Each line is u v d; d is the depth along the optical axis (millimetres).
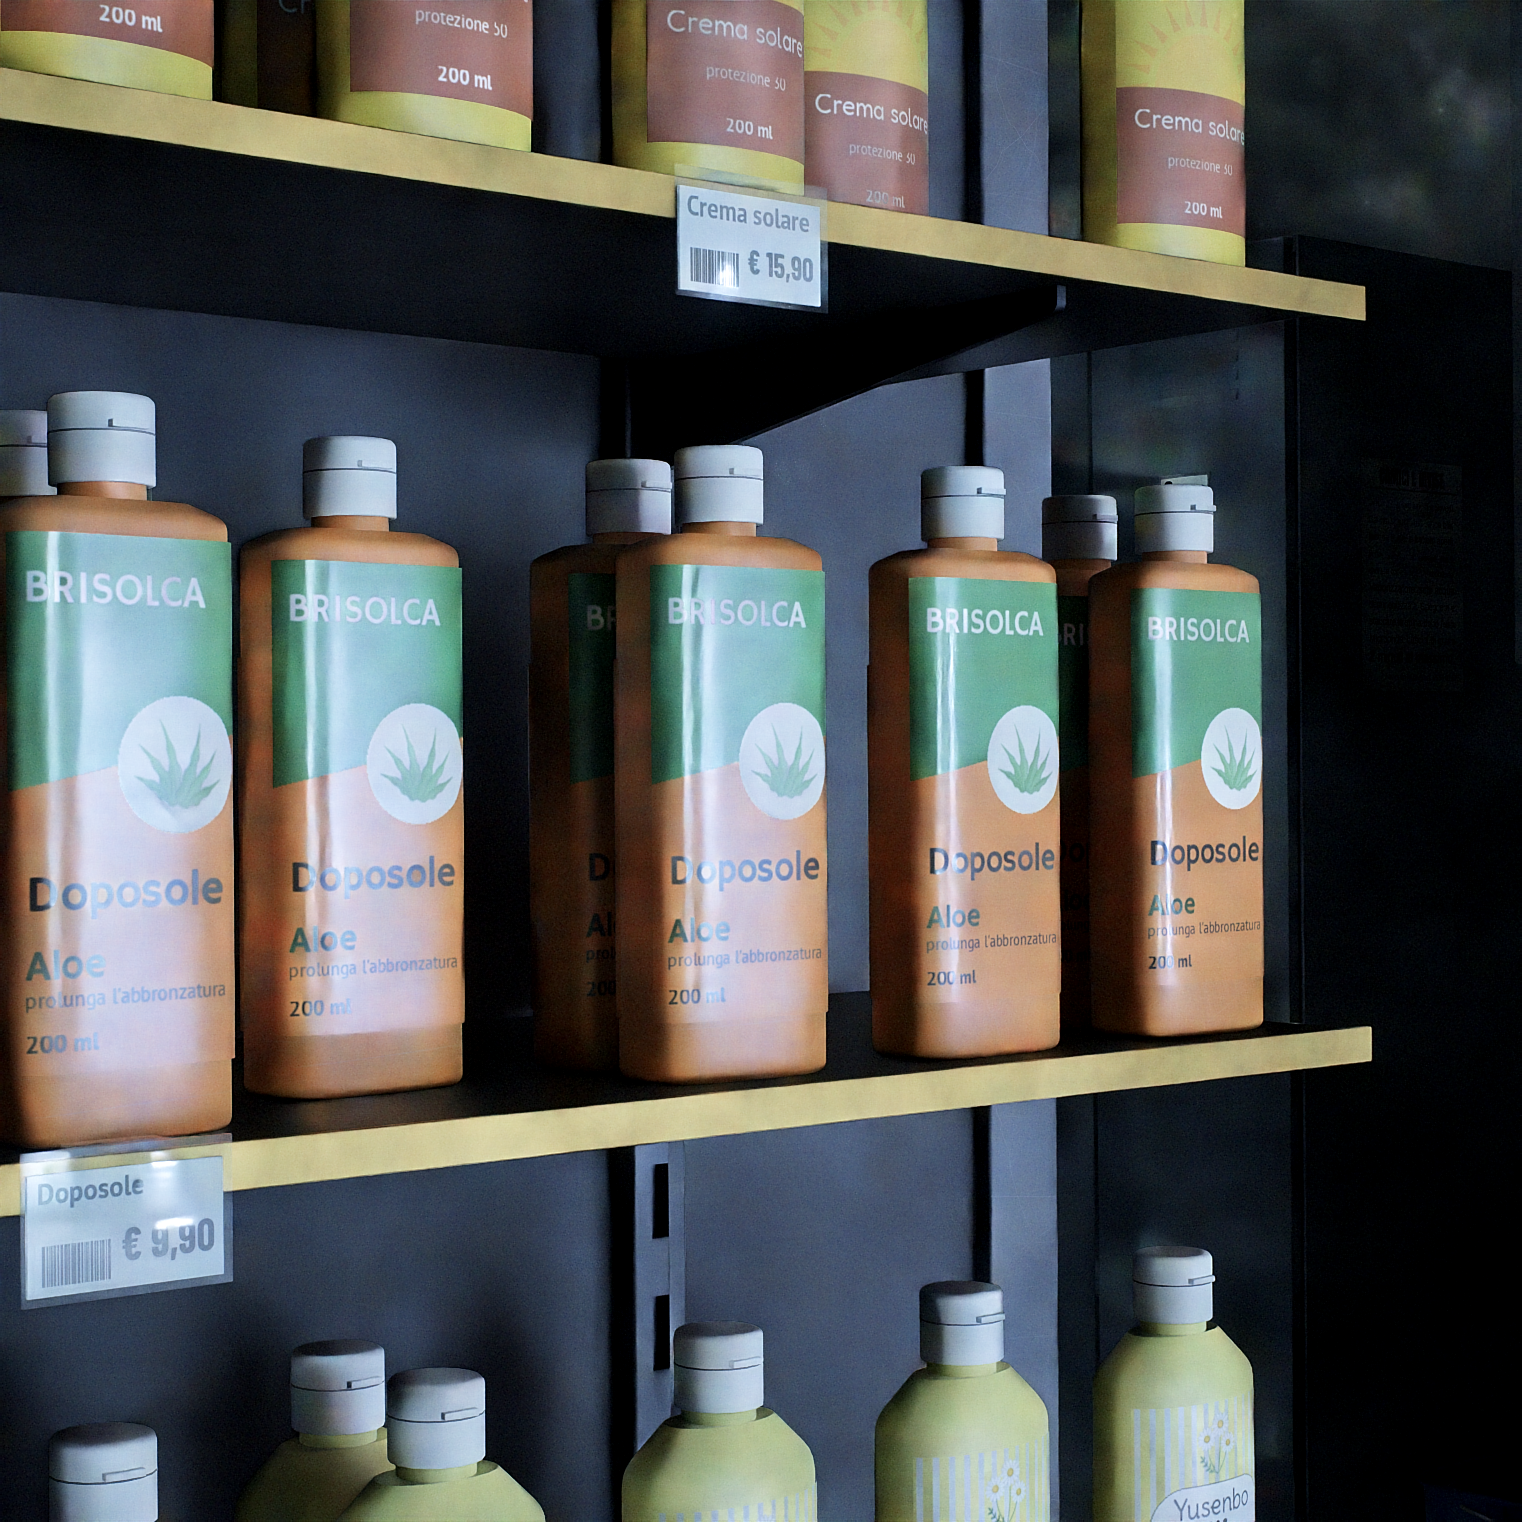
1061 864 958
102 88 661
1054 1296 1216
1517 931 3461
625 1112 756
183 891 698
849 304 943
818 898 829
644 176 762
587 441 1073
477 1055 892
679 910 798
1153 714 923
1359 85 3727
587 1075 831
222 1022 706
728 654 808
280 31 779
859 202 909
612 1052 834
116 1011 685
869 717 877
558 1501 1062
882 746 873
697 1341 817
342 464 785
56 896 674
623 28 808
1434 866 3357
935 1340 881
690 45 804
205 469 970
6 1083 676
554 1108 743
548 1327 1059
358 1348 804
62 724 676
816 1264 1144
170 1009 695
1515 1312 3454
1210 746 938
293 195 758
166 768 695
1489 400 3432
